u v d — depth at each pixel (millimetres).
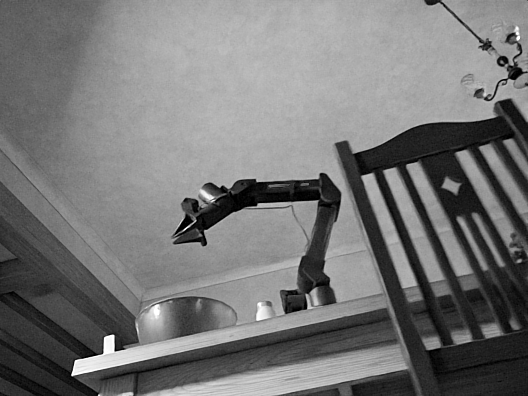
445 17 2807
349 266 4420
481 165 911
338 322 896
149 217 3896
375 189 3960
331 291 994
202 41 2743
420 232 4462
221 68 2895
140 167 3452
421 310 898
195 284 4711
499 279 777
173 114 3120
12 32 2571
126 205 3751
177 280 4686
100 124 3113
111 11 2546
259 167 3597
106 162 3376
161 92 2978
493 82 3228
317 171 3707
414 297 872
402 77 3107
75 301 3737
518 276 773
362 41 2866
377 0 2675
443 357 724
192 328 1069
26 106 2941
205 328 1082
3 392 5420
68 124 3083
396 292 794
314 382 860
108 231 3974
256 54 2849
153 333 1081
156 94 2985
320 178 1231
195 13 2609
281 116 3240
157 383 939
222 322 1121
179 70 2872
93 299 3761
